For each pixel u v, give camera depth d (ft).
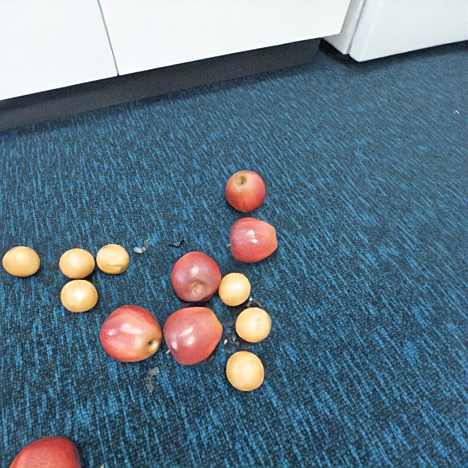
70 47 1.795
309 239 1.750
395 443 1.205
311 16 2.286
